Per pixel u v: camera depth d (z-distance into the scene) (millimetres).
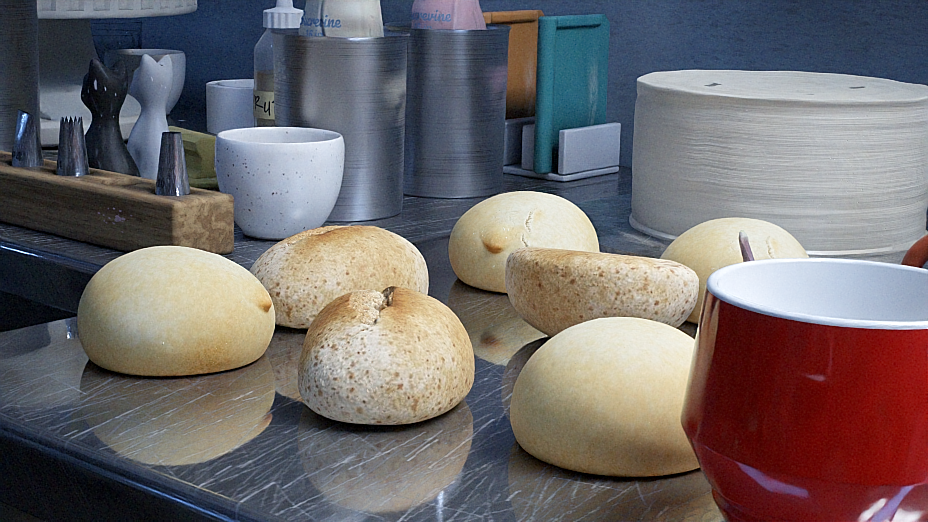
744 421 500
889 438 482
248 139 1095
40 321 1192
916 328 480
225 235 1000
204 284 734
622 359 611
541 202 930
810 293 572
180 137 993
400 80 1132
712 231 860
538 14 1412
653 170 1030
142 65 1171
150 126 1187
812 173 970
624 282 754
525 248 810
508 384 735
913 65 1261
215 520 575
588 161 1350
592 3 1457
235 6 1778
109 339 726
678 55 1405
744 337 501
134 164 1132
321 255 818
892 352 480
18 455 655
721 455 508
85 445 636
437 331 678
